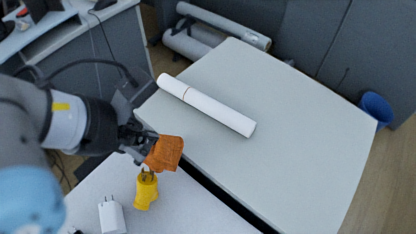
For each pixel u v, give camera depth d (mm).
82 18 741
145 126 643
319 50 1608
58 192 110
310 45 1637
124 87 267
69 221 457
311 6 1406
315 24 1483
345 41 1396
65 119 193
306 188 465
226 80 650
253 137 541
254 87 636
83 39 766
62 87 807
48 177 109
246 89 631
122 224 433
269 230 510
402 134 1527
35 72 179
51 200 99
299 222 422
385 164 1374
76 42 748
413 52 1043
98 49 852
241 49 737
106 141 242
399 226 1097
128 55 1011
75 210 474
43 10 634
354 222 1155
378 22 1121
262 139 538
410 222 1099
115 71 1003
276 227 426
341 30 1365
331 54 1554
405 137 1509
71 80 826
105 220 409
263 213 436
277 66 692
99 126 228
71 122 200
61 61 739
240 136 542
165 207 490
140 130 318
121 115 271
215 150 520
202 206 493
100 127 229
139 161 278
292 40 1727
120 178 527
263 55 722
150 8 2556
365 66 1397
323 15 1388
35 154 113
